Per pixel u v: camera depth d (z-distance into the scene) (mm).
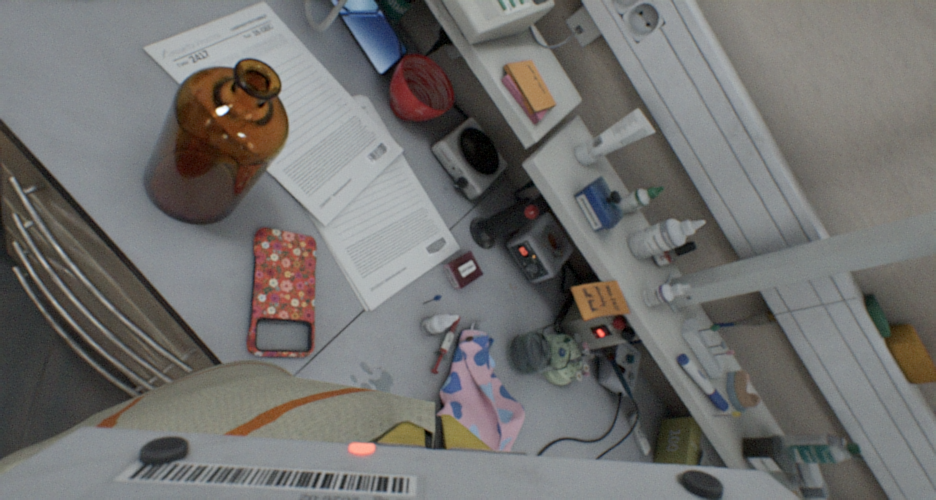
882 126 628
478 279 802
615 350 928
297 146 648
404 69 787
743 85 677
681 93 672
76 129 485
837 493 968
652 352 732
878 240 587
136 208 496
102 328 620
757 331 869
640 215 832
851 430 813
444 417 129
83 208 466
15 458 170
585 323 863
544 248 849
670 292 710
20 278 761
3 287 1014
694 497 73
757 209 702
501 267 852
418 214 758
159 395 268
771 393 923
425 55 842
